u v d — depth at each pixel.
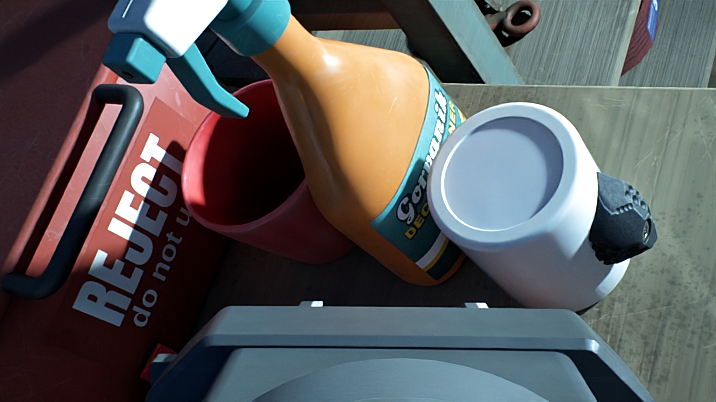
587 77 0.916
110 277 0.518
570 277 0.415
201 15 0.318
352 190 0.411
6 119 0.512
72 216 0.441
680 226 0.445
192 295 0.579
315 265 0.558
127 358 0.537
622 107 0.493
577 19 0.957
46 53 0.522
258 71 2.001
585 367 0.186
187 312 0.576
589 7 0.955
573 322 0.198
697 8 1.298
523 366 0.177
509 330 0.192
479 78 0.634
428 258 0.470
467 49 0.609
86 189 0.445
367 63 0.404
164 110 0.539
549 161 0.388
